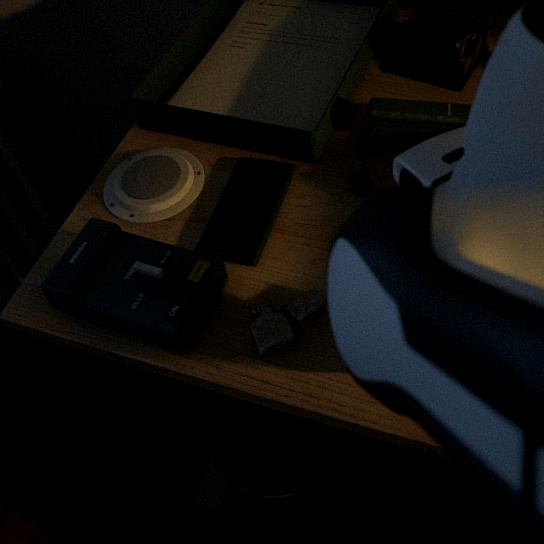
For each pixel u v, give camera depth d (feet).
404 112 2.423
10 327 2.350
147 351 2.151
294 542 4.086
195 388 4.837
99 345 2.189
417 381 0.743
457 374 0.627
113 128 4.804
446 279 0.694
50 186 4.698
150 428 4.688
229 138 2.652
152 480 4.451
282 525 3.984
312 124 2.653
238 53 3.030
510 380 0.543
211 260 2.194
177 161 2.631
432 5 3.128
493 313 0.587
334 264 0.954
